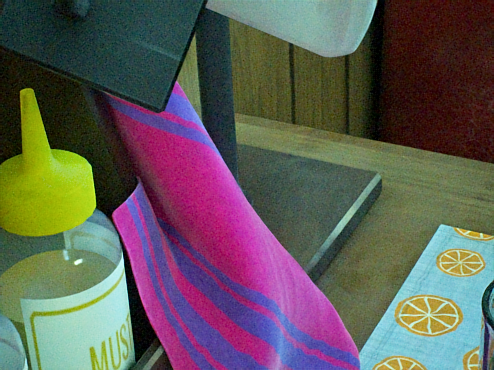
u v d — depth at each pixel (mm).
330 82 1330
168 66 439
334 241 779
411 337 714
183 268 616
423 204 836
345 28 508
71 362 560
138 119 581
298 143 914
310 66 1270
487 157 1375
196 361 600
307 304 651
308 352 663
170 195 593
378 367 692
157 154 585
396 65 1380
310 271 751
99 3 436
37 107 526
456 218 820
